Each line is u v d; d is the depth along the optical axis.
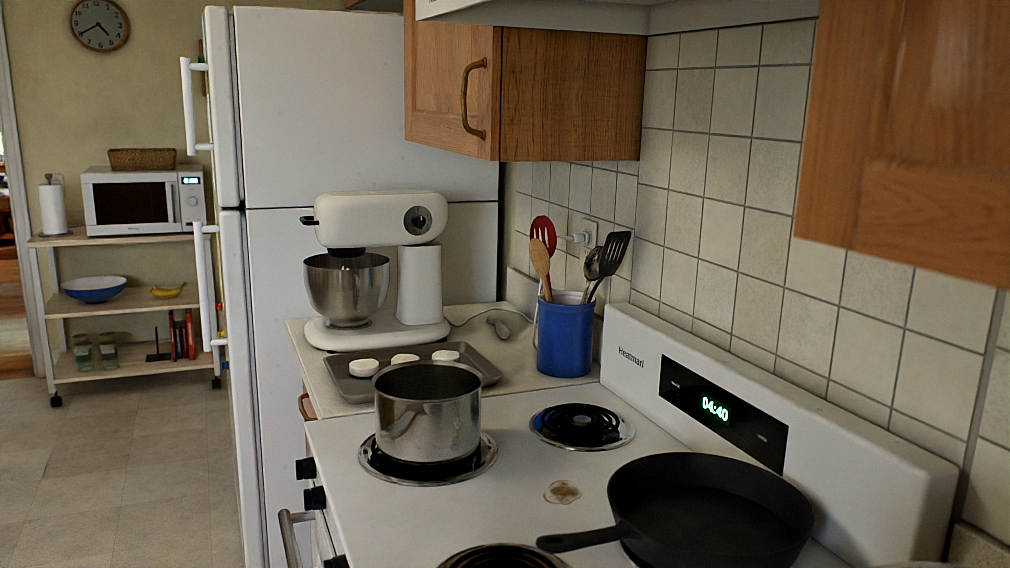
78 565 2.378
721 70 1.224
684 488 1.093
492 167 2.075
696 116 1.295
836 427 0.970
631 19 1.386
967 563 0.863
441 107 1.631
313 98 1.853
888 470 0.895
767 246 1.154
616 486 1.033
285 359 1.986
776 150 1.121
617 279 1.588
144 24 3.711
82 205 3.802
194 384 3.868
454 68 1.512
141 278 3.992
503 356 1.699
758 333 1.189
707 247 1.294
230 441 3.253
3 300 5.274
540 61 1.350
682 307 1.376
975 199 0.510
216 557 2.442
